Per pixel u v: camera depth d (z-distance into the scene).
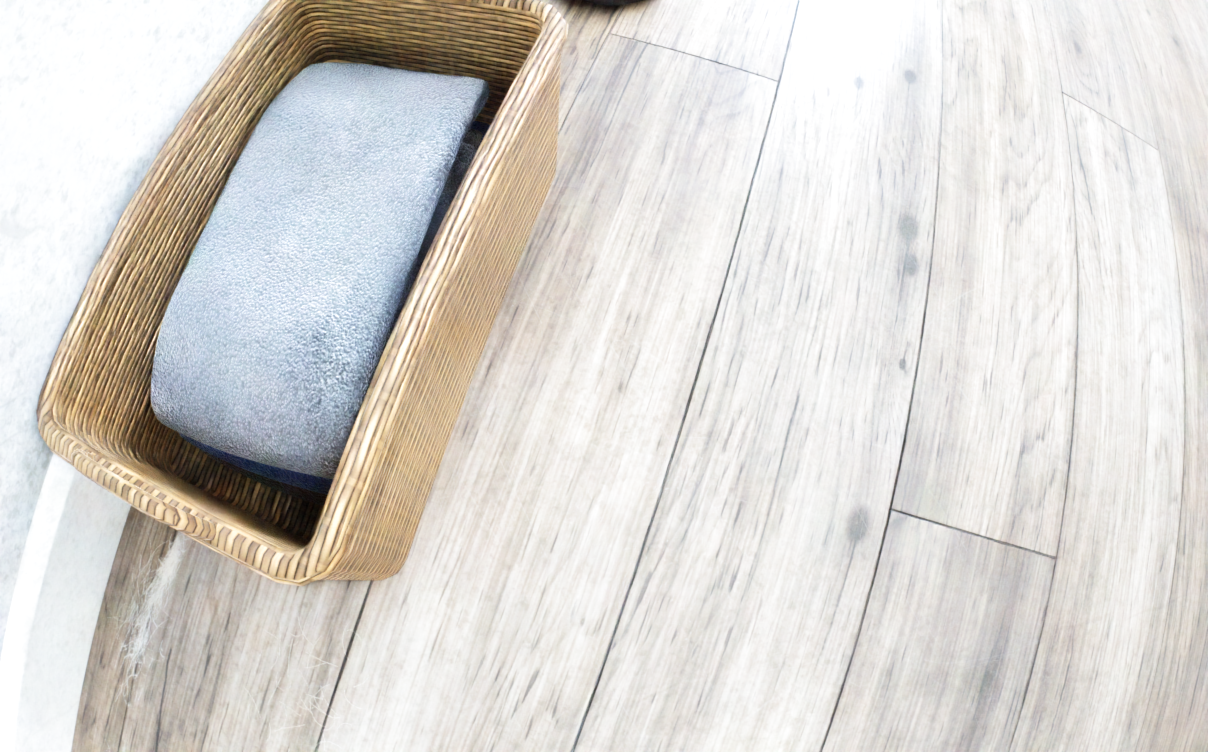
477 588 0.435
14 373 0.302
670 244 0.521
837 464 0.470
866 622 0.434
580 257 0.515
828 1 0.629
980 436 0.480
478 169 0.353
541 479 0.461
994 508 0.462
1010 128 0.587
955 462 0.473
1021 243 0.540
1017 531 0.456
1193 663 0.413
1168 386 0.502
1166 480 0.471
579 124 0.556
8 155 0.251
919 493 0.465
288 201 0.385
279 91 0.449
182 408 0.346
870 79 0.592
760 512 0.458
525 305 0.501
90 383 0.339
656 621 0.432
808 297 0.512
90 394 0.341
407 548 0.430
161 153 0.356
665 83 0.575
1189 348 0.517
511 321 0.497
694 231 0.526
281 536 0.375
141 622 0.408
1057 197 0.562
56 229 0.311
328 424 0.339
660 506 0.457
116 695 0.385
